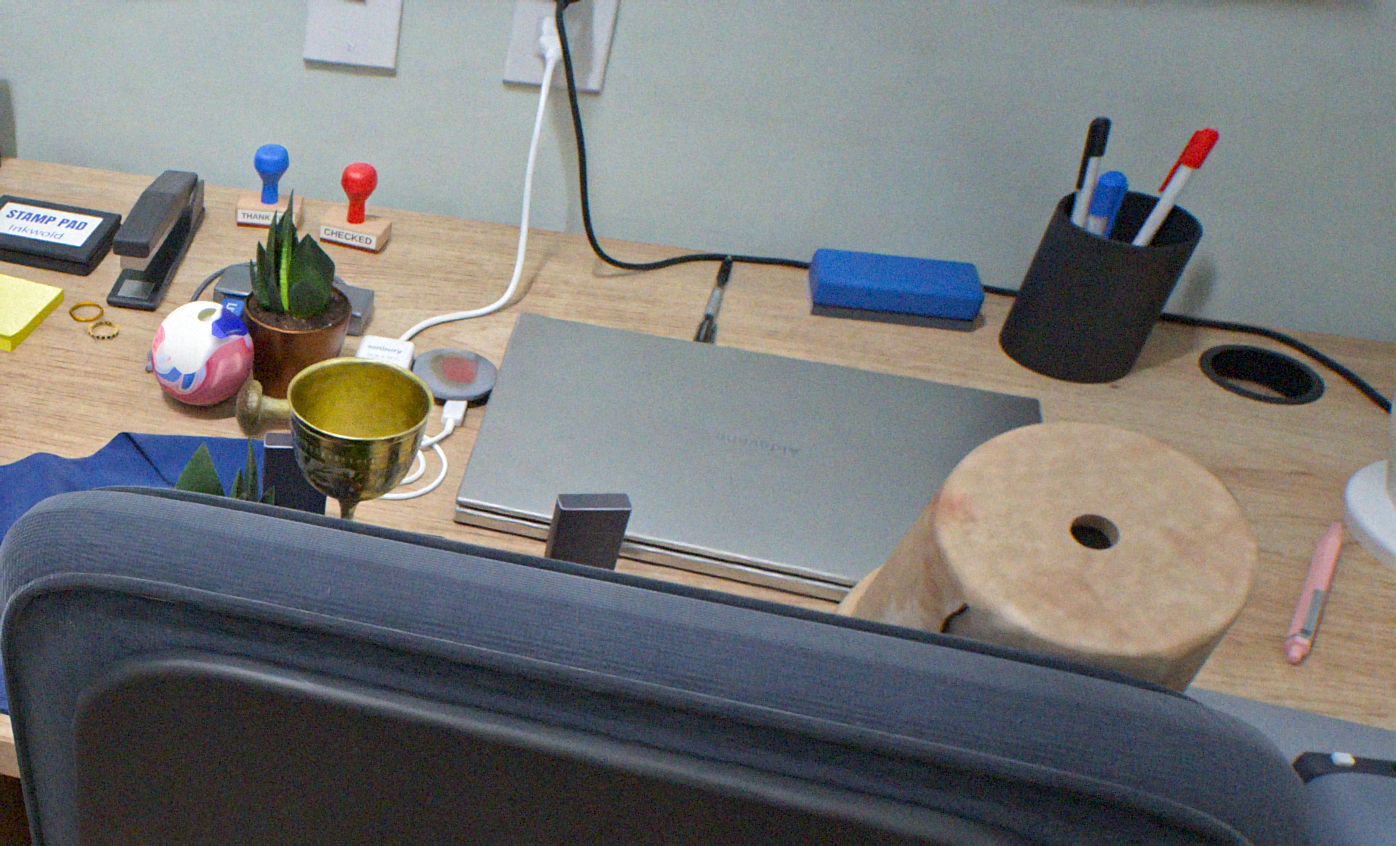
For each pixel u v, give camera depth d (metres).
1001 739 0.430
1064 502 0.474
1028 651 0.455
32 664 0.552
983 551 0.471
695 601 0.469
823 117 1.021
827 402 0.906
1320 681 0.747
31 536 0.519
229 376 0.917
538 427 0.895
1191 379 0.948
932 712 0.434
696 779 0.451
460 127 1.112
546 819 0.488
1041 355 0.951
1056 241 0.920
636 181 1.094
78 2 1.149
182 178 1.106
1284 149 0.941
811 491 0.841
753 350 0.987
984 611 0.464
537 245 1.101
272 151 1.095
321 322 0.922
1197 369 0.956
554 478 0.857
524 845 0.502
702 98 1.040
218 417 0.946
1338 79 0.907
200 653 0.498
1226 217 0.978
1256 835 0.421
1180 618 0.448
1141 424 0.914
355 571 0.484
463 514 0.851
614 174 1.096
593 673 0.458
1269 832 0.420
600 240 1.104
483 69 1.078
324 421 0.744
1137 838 0.429
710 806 0.455
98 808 0.578
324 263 0.899
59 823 0.631
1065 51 0.947
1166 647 0.444
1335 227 0.960
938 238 1.048
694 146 1.063
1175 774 0.419
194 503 0.517
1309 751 0.682
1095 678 0.441
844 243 1.072
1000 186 1.012
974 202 1.024
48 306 1.041
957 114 0.992
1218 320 0.999
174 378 0.920
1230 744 0.421
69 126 1.222
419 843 0.522
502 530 0.849
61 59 1.185
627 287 1.052
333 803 0.522
